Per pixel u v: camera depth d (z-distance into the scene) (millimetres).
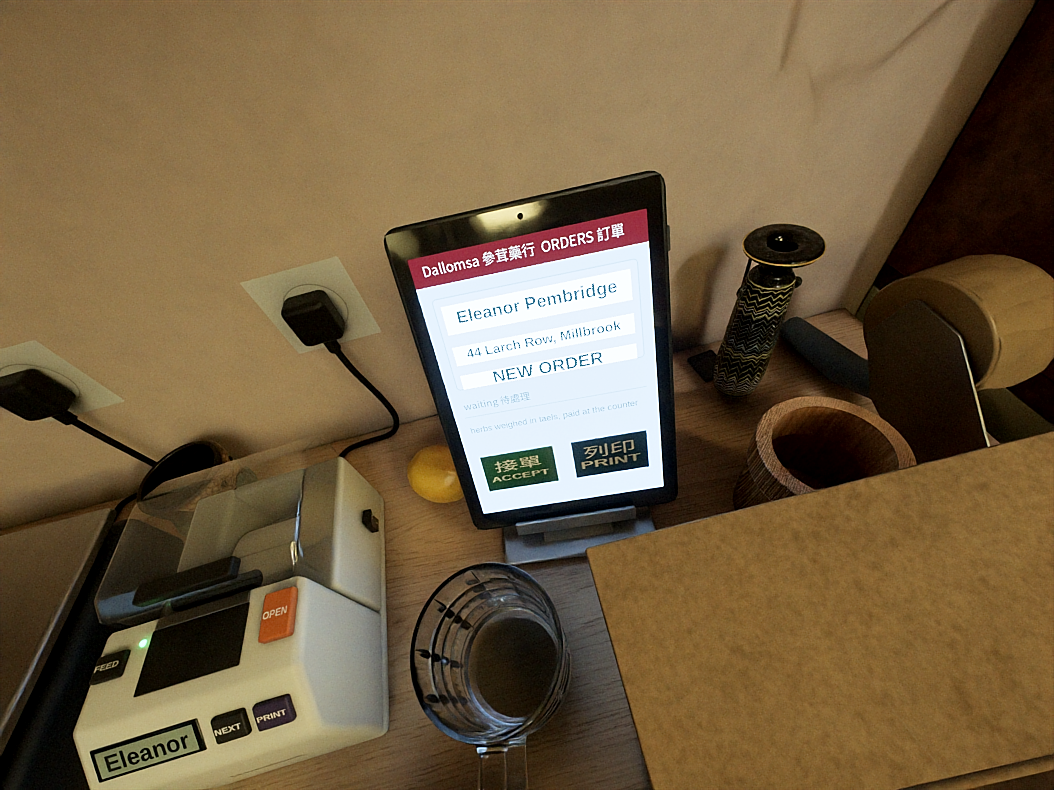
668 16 245
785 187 343
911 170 352
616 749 270
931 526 170
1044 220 297
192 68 226
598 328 279
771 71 277
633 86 269
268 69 231
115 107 232
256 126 250
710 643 164
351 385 422
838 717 150
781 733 151
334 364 398
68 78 220
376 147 269
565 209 248
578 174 305
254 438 456
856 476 302
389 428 477
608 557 182
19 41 207
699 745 152
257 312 342
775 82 282
